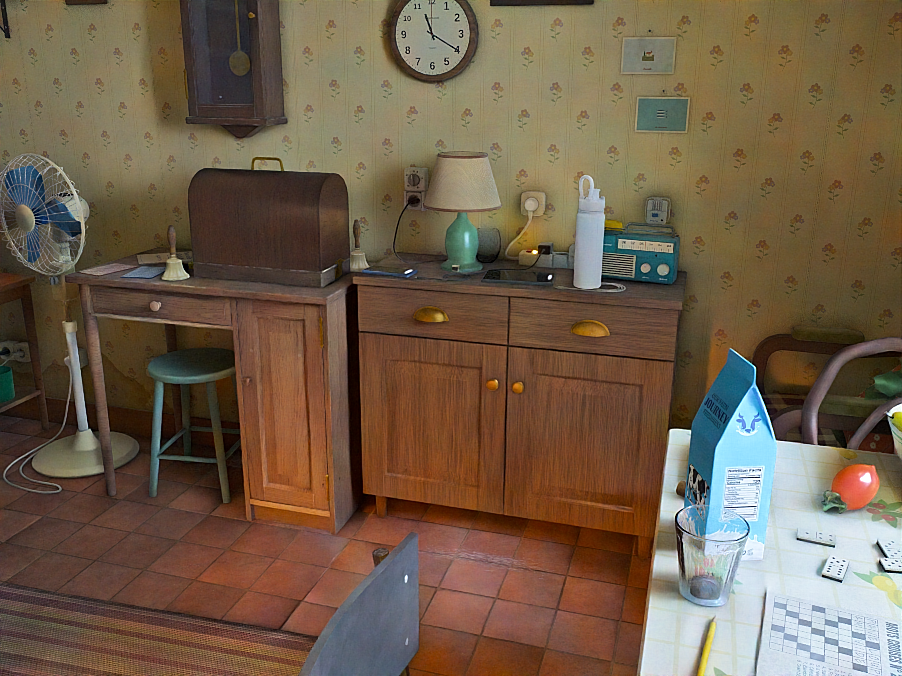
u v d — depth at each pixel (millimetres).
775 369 2488
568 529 2600
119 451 3042
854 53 2200
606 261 2342
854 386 2436
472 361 2366
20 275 3156
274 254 2428
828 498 1221
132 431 3262
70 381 3206
